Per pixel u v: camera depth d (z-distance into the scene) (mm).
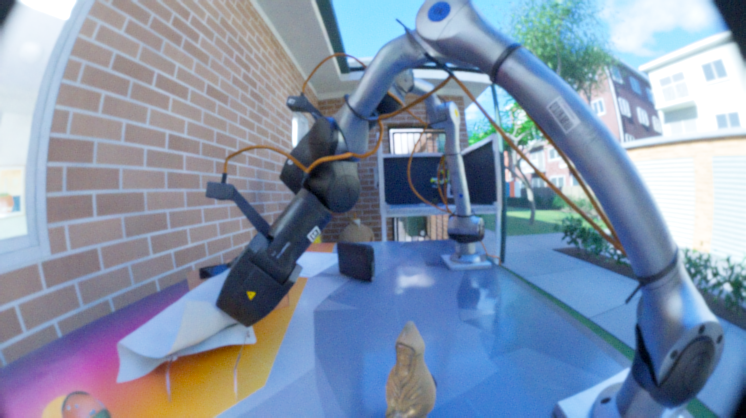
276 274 305
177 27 597
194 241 944
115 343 235
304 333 375
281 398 221
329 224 3519
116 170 492
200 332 248
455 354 292
